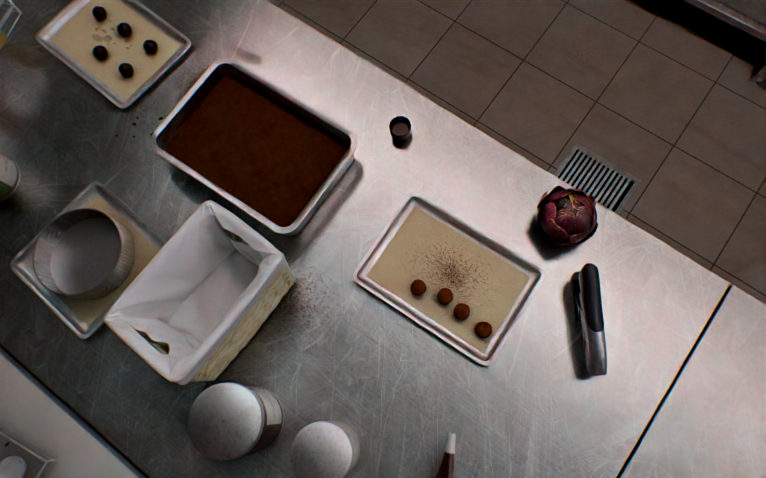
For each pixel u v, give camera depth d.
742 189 1.935
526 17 2.169
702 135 1.998
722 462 0.874
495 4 2.192
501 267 0.972
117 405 0.938
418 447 0.899
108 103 1.104
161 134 1.012
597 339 0.873
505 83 2.091
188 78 1.111
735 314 0.937
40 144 1.085
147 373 0.951
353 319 0.962
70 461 0.916
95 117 1.096
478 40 2.149
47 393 0.956
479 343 0.937
